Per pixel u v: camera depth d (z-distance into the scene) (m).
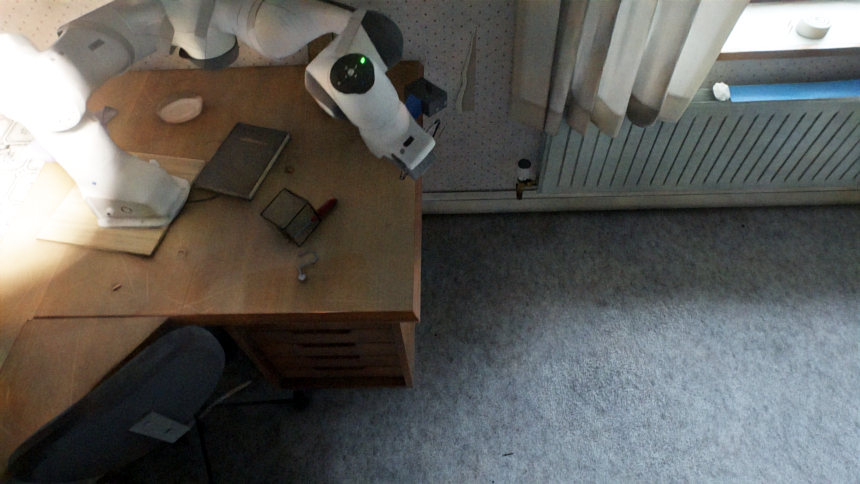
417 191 1.238
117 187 1.135
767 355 1.715
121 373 0.851
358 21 0.857
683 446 1.566
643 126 1.532
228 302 1.082
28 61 0.914
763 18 1.562
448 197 2.018
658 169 1.757
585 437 1.593
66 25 0.974
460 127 1.746
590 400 1.656
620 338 1.770
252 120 1.392
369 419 1.650
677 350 1.737
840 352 1.711
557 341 1.773
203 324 1.079
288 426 1.647
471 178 1.953
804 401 1.627
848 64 1.543
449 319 1.836
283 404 1.688
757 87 1.554
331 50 0.854
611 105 1.455
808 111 1.552
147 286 1.111
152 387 0.892
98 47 0.979
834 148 1.677
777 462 1.531
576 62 1.446
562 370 1.715
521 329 1.803
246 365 1.768
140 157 1.318
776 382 1.663
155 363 0.866
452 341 1.789
